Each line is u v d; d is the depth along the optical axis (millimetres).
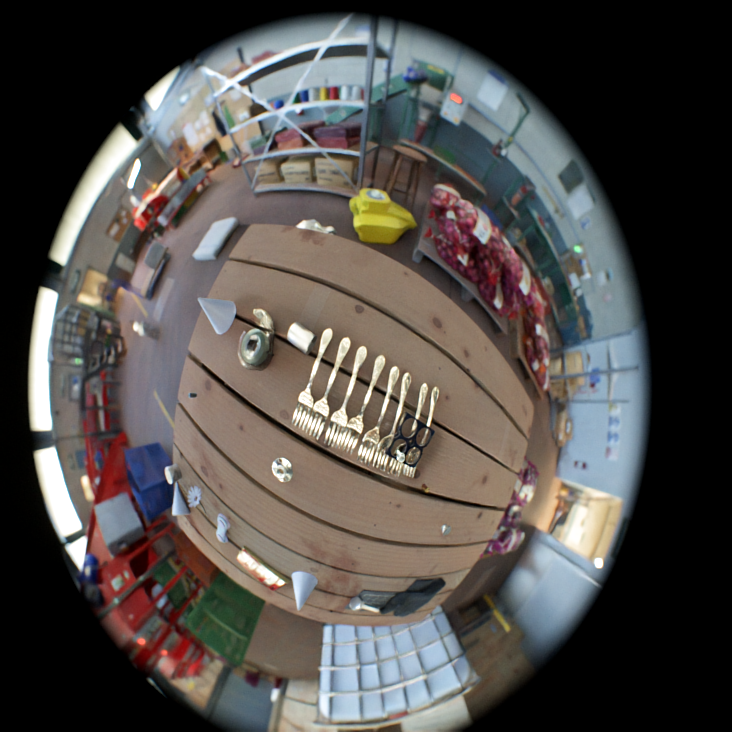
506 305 717
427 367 272
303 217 1053
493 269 582
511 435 264
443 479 262
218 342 274
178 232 1119
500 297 711
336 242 282
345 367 272
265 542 256
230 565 248
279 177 889
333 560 255
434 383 271
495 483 259
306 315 276
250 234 287
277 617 856
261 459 266
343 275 278
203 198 1156
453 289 1022
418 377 271
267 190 993
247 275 281
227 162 1229
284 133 354
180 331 1015
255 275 281
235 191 1117
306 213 1056
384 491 263
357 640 395
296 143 467
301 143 469
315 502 262
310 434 258
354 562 255
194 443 265
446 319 276
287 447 267
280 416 268
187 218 1134
